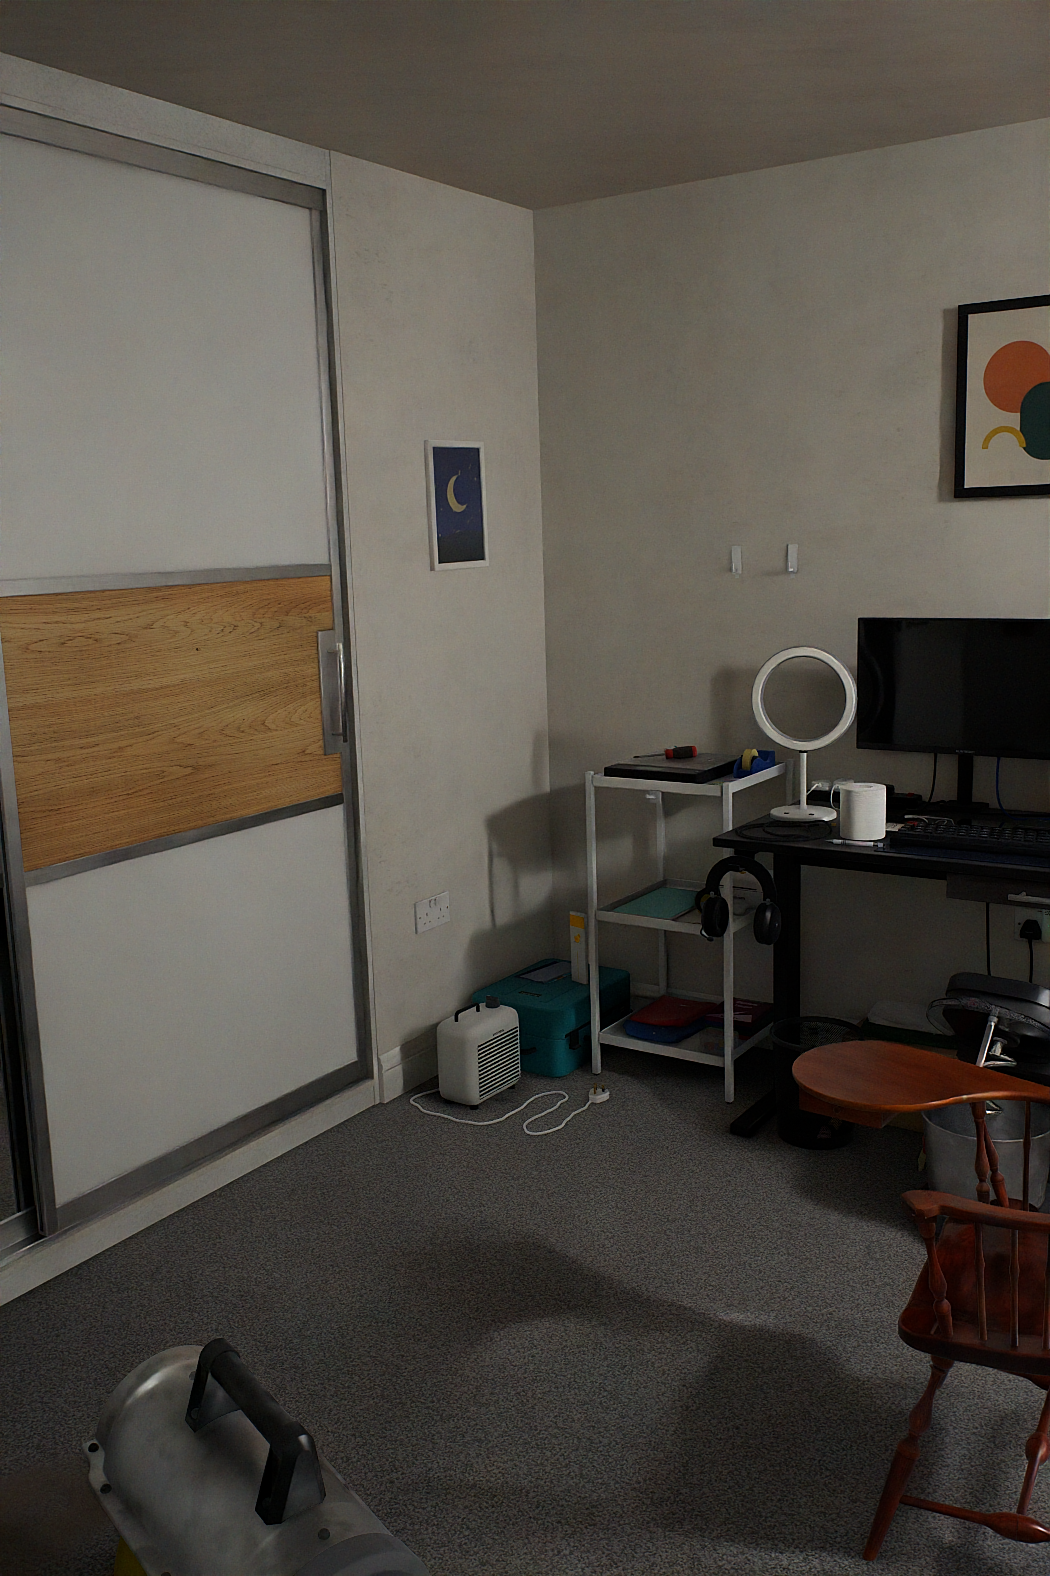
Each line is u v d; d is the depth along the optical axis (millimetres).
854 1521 2097
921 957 3710
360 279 3405
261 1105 3370
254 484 3200
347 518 3430
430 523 3684
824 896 3834
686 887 4037
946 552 3498
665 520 3909
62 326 2744
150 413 2939
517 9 2440
